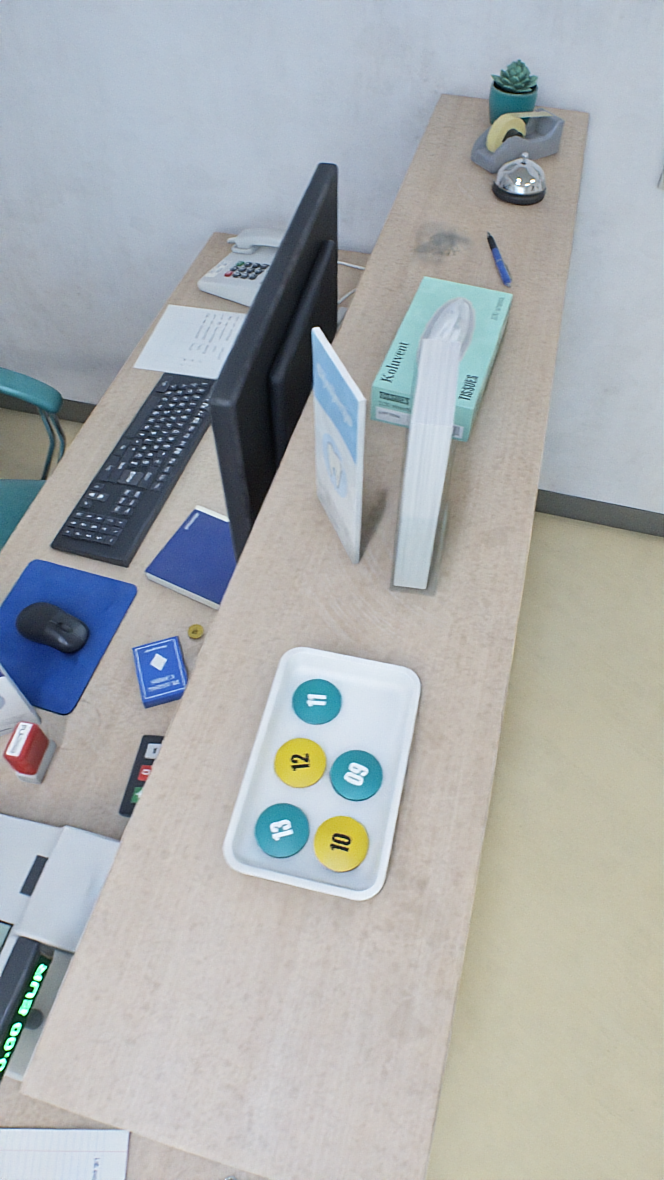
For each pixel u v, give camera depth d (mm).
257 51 1421
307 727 650
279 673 658
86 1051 511
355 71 1408
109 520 1211
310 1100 496
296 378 970
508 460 836
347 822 597
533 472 826
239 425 829
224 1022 522
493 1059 1437
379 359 935
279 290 910
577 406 1904
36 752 954
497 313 909
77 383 2311
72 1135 756
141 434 1326
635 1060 1434
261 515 789
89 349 2181
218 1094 497
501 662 690
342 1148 480
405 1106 494
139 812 609
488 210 1142
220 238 1725
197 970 542
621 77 1301
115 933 556
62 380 2317
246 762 634
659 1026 1468
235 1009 527
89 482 1287
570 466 2071
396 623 714
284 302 929
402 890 575
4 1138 753
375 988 536
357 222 1659
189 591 1133
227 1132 484
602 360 1778
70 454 1325
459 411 819
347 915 565
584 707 1873
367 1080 503
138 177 1701
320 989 535
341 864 579
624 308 1657
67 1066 505
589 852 1668
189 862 586
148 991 533
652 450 1952
